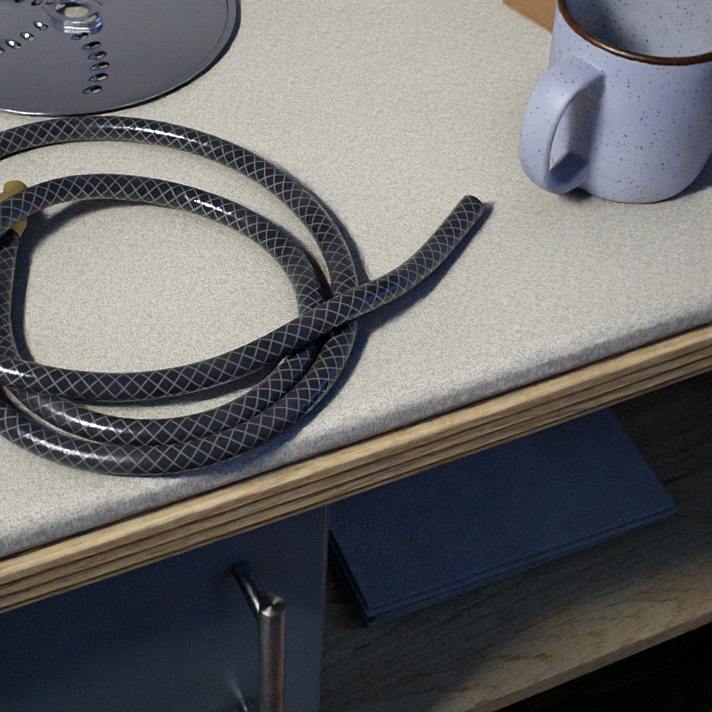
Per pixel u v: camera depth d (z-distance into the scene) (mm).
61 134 758
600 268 701
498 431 683
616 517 1111
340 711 1023
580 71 672
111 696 768
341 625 1070
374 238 716
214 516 642
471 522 1109
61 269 703
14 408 644
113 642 734
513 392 678
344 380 654
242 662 795
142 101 789
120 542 629
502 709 1416
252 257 707
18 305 687
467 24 835
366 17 840
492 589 1090
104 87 792
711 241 714
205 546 709
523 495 1126
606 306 684
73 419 626
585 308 683
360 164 753
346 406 645
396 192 738
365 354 665
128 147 763
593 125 699
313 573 762
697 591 1086
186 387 632
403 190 739
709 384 1224
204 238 716
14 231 702
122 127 758
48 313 683
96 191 713
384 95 791
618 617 1072
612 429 1169
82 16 830
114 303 687
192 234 718
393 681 1038
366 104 786
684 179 720
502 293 690
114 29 828
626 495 1124
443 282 695
